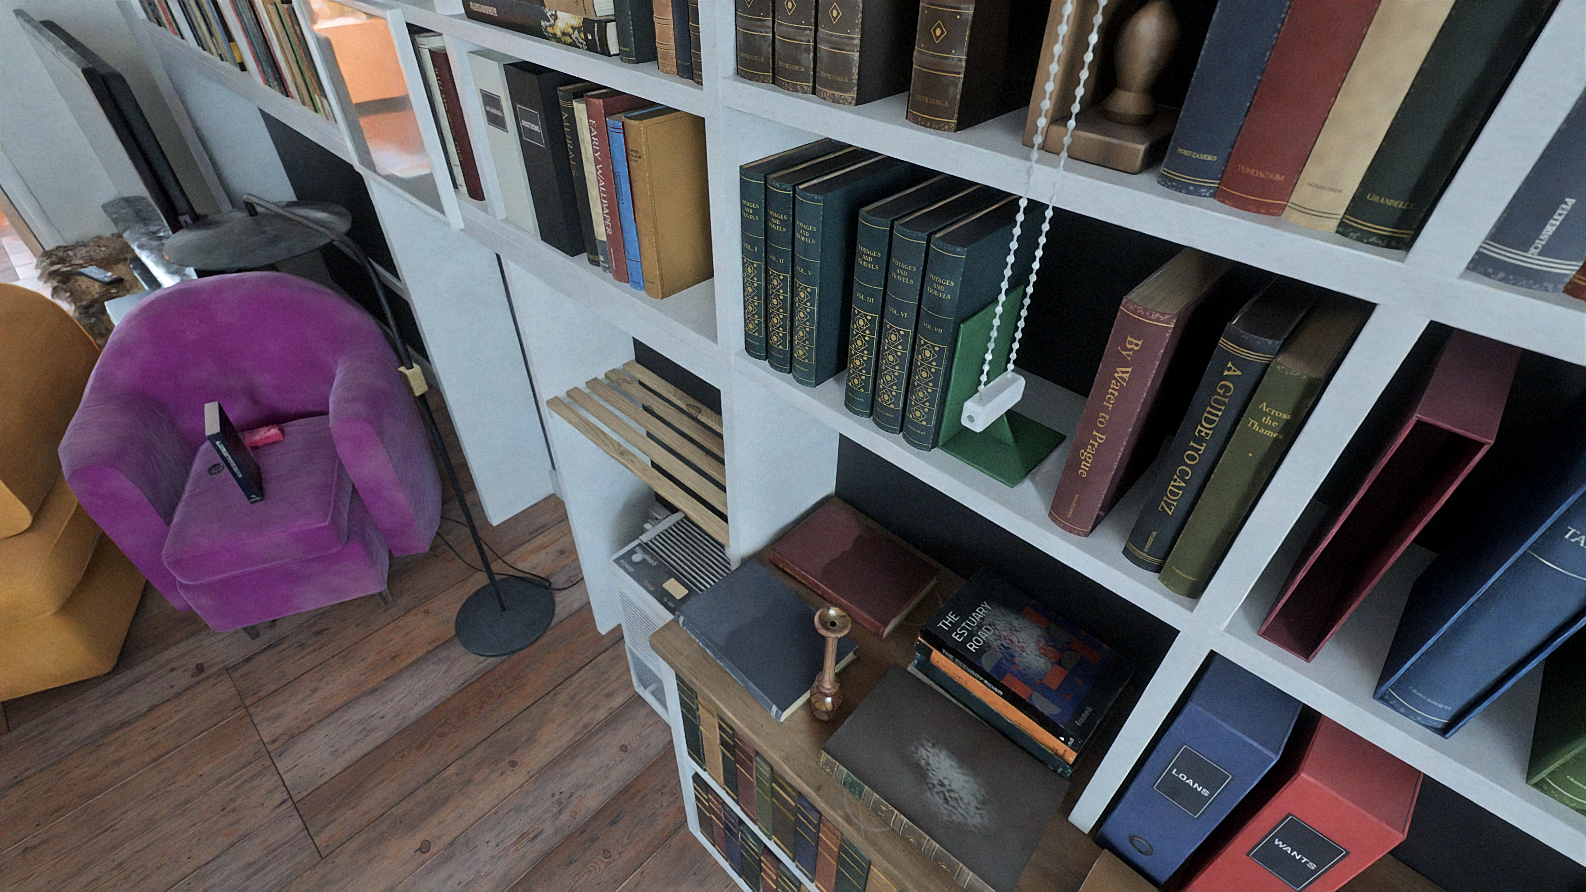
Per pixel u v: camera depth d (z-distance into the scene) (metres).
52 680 1.678
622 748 1.678
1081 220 0.736
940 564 1.145
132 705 1.742
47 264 2.466
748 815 1.149
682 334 0.945
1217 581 0.563
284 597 1.776
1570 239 0.355
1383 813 0.563
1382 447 0.502
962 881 0.768
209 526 1.629
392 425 1.798
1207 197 0.465
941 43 0.532
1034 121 0.524
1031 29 0.576
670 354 0.989
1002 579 0.973
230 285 1.789
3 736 1.678
